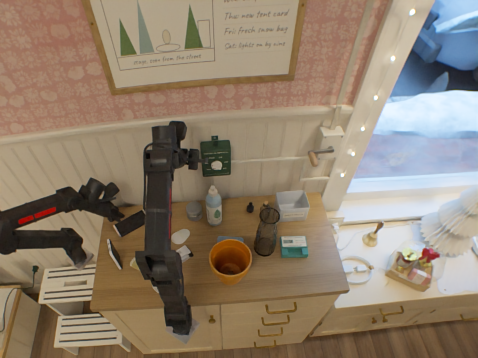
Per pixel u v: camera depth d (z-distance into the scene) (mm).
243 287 1098
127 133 1037
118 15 724
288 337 1613
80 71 848
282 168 1225
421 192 1546
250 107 987
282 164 1206
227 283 1083
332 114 1001
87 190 1026
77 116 975
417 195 1566
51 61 816
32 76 847
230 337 1539
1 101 904
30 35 755
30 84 867
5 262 1742
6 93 883
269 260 1151
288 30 774
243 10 730
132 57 817
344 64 866
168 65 844
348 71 855
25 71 833
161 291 774
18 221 862
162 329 1389
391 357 1723
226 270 1126
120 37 769
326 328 1657
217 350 1826
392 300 1312
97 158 1130
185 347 1695
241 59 839
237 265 1134
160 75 868
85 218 1431
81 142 1064
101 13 717
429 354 1713
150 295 1102
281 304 1174
